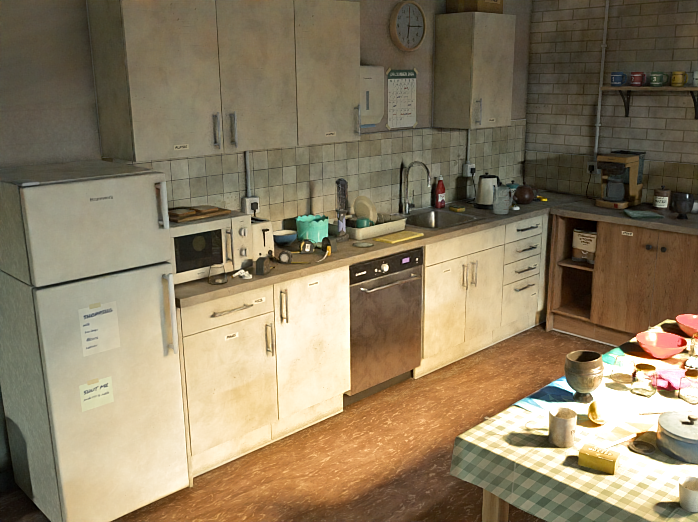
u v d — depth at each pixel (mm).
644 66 4867
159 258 2871
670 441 2019
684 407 2327
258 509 3076
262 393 3444
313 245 3714
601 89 4907
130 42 2933
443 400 4080
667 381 2466
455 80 4625
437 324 4318
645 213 4617
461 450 2149
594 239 4896
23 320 2721
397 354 4125
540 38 5388
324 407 3857
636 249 4542
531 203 5062
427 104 4772
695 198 4776
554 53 5328
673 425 2045
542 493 1957
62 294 2620
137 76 2980
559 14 5242
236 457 3486
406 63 4562
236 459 3478
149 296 2870
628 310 4659
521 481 2002
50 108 3083
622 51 4956
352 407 4007
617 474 1945
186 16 3085
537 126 5545
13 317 2803
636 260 4556
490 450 2077
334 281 3646
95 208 2648
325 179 4248
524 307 4983
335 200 4335
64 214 2571
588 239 4927
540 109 5498
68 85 3118
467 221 4463
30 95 3016
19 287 2683
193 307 3081
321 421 3849
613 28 4972
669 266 4409
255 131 3443
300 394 3623
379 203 4609
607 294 4746
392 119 4560
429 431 3729
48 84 3059
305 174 4133
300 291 3496
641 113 4941
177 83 3112
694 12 4575
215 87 3247
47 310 2592
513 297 4860
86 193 2614
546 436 2152
